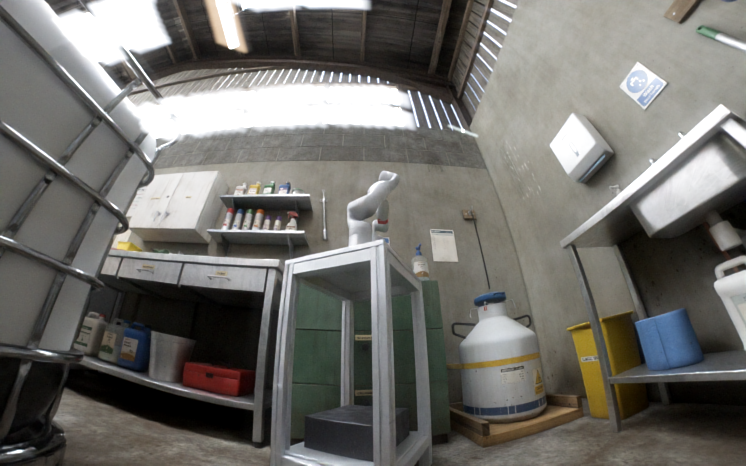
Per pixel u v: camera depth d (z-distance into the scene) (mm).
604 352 670
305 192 2168
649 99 696
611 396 581
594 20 872
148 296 1565
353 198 2157
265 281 1153
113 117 499
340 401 913
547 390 1331
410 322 1112
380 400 477
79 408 587
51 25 279
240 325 1546
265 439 870
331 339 1055
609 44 831
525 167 1810
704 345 475
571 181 1309
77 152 403
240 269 1165
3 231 240
